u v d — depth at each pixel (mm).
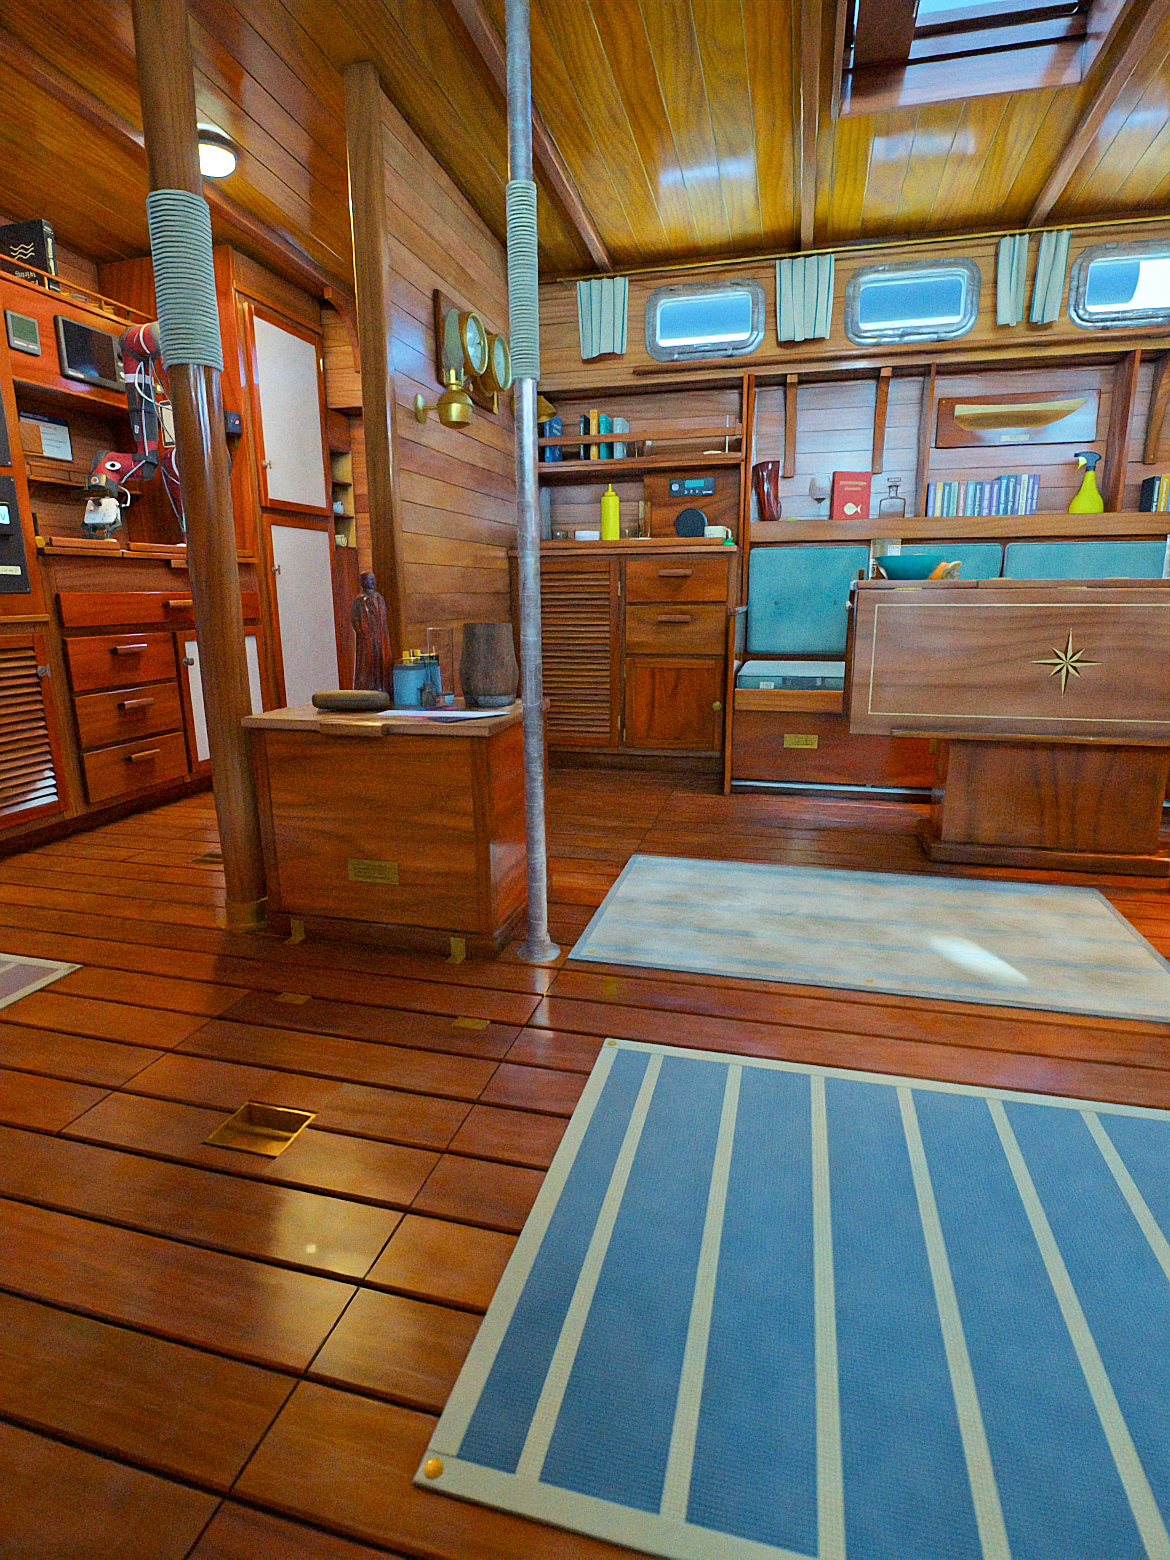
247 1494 640
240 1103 1147
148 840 2397
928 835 2204
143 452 2778
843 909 1818
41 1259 872
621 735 3239
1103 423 3011
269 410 3187
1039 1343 759
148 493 3246
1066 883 1972
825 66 2028
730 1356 753
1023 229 2724
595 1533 608
